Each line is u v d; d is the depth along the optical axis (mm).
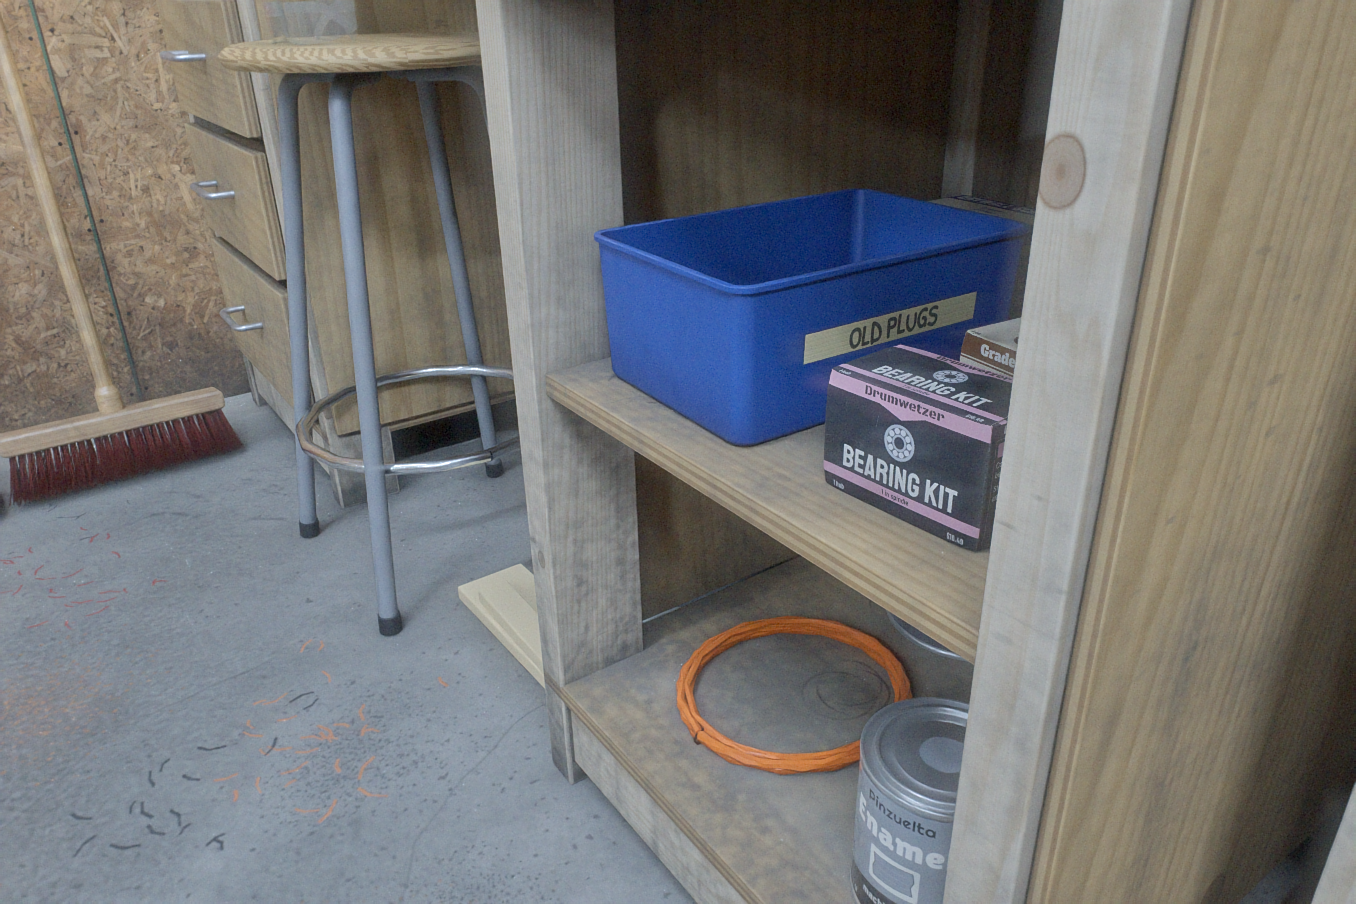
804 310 606
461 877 841
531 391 765
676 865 790
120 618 1202
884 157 942
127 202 1642
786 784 770
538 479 800
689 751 805
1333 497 495
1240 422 400
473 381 1430
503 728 1009
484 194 1388
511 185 698
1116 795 463
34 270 1599
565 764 929
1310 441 452
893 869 618
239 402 1823
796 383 627
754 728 828
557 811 906
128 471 1509
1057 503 380
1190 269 335
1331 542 517
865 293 630
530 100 676
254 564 1308
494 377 1498
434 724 1016
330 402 1304
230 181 1394
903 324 661
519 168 689
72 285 1446
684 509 949
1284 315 390
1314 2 322
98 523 1418
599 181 729
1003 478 399
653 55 762
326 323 1321
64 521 1426
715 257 773
